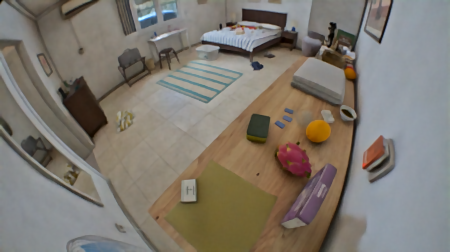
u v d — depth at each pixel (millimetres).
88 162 1523
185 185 364
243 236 298
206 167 416
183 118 2021
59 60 1238
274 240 289
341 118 537
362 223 194
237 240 292
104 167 1495
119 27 2053
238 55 3427
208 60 3273
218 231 306
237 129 506
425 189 80
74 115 1404
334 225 298
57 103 962
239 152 448
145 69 3241
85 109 1556
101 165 1510
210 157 438
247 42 2833
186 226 310
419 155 116
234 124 520
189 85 2558
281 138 479
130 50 2387
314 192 233
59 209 335
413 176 117
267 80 2618
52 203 306
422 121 124
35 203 183
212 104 2193
